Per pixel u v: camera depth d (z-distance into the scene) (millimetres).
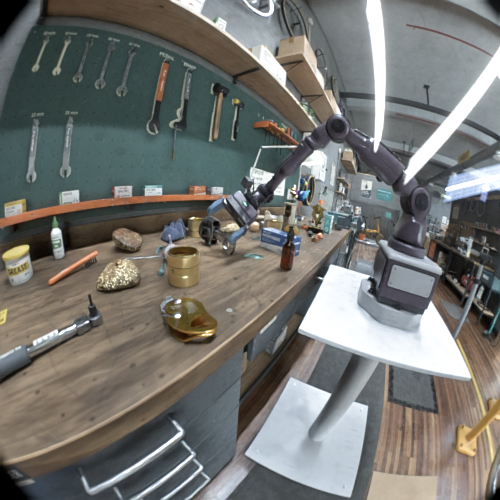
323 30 1710
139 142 594
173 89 621
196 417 261
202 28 447
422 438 486
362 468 471
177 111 686
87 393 111
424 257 395
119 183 576
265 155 1366
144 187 631
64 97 252
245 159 1187
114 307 262
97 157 463
